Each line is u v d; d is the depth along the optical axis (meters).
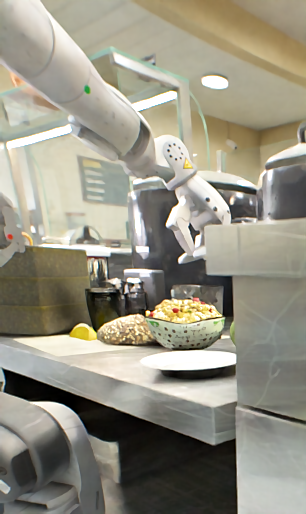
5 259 0.725
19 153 7.754
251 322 0.413
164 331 0.678
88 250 0.998
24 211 2.245
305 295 0.368
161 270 1.065
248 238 0.380
